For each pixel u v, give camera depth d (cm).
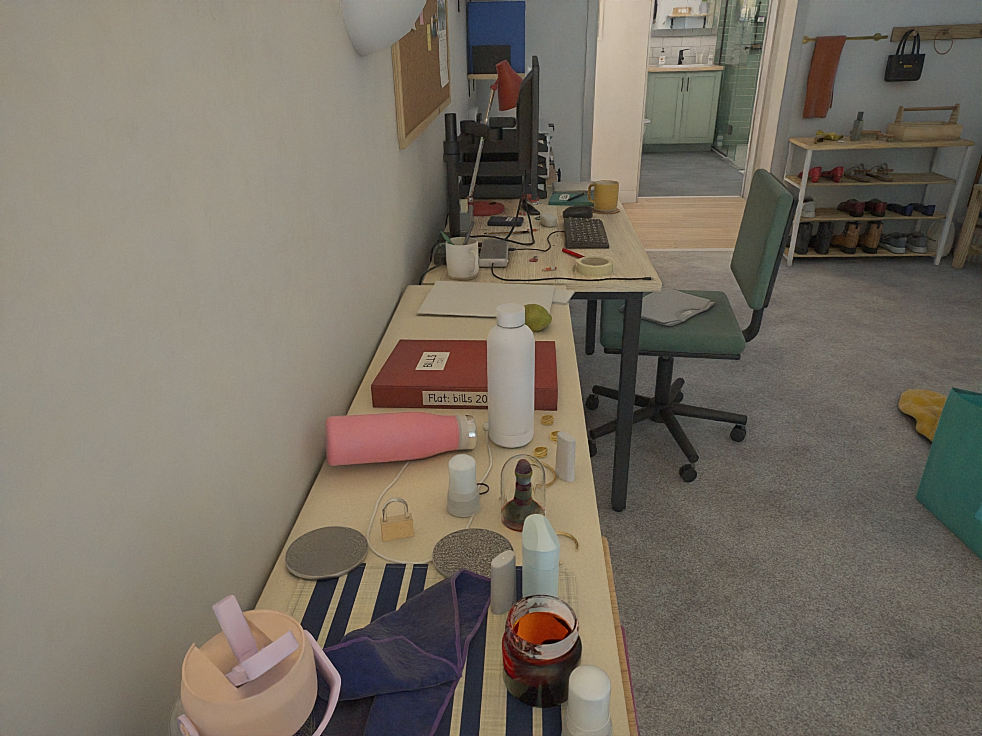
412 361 131.8
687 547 198.6
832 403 271.5
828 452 241.1
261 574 85.3
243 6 79.4
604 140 558.9
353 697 66.1
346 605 80.2
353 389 129.1
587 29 404.1
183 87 65.6
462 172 263.5
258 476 83.9
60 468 48.8
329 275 113.1
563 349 142.8
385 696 66.9
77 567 50.8
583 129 427.2
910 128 393.4
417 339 148.6
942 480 204.2
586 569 85.1
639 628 172.5
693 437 250.9
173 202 63.7
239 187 78.0
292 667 48.1
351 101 126.8
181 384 65.2
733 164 717.8
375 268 147.0
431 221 231.5
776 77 424.5
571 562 86.3
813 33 400.5
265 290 85.7
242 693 46.6
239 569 78.8
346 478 103.1
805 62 406.9
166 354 62.5
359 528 92.8
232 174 76.2
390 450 102.4
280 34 90.9
